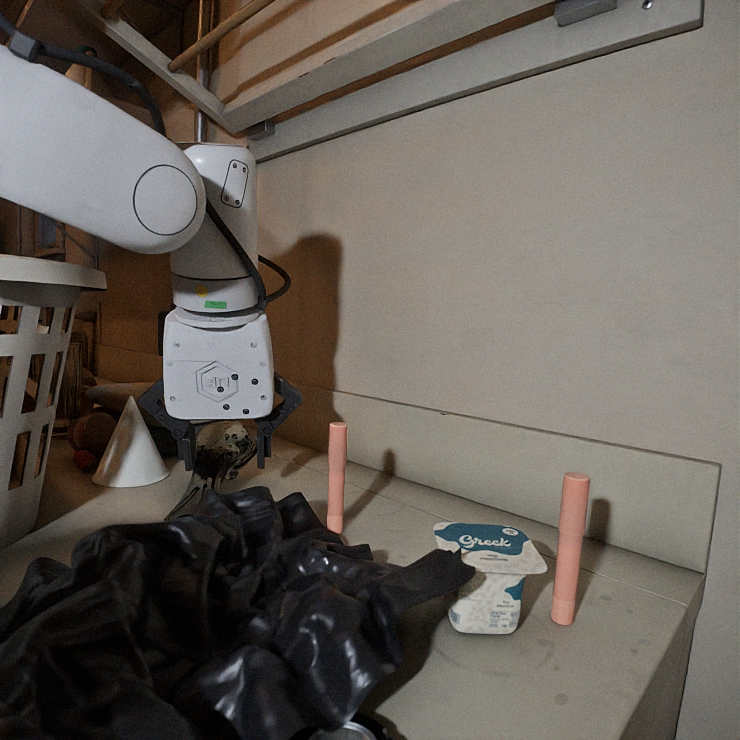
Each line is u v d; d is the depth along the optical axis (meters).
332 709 0.218
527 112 0.483
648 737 0.290
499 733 0.223
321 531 0.408
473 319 0.538
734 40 0.361
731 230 0.372
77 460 0.551
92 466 0.564
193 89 0.708
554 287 0.473
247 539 0.383
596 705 0.241
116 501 0.479
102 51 1.134
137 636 0.217
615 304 0.435
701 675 0.396
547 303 0.479
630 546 0.418
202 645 0.246
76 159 0.259
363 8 0.608
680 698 0.380
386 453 0.612
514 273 0.502
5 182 0.249
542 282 0.482
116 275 1.271
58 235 1.591
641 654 0.282
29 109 0.241
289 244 0.757
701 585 0.373
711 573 0.390
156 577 0.267
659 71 0.400
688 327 0.396
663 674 0.292
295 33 0.703
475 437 0.522
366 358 0.653
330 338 0.700
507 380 0.512
